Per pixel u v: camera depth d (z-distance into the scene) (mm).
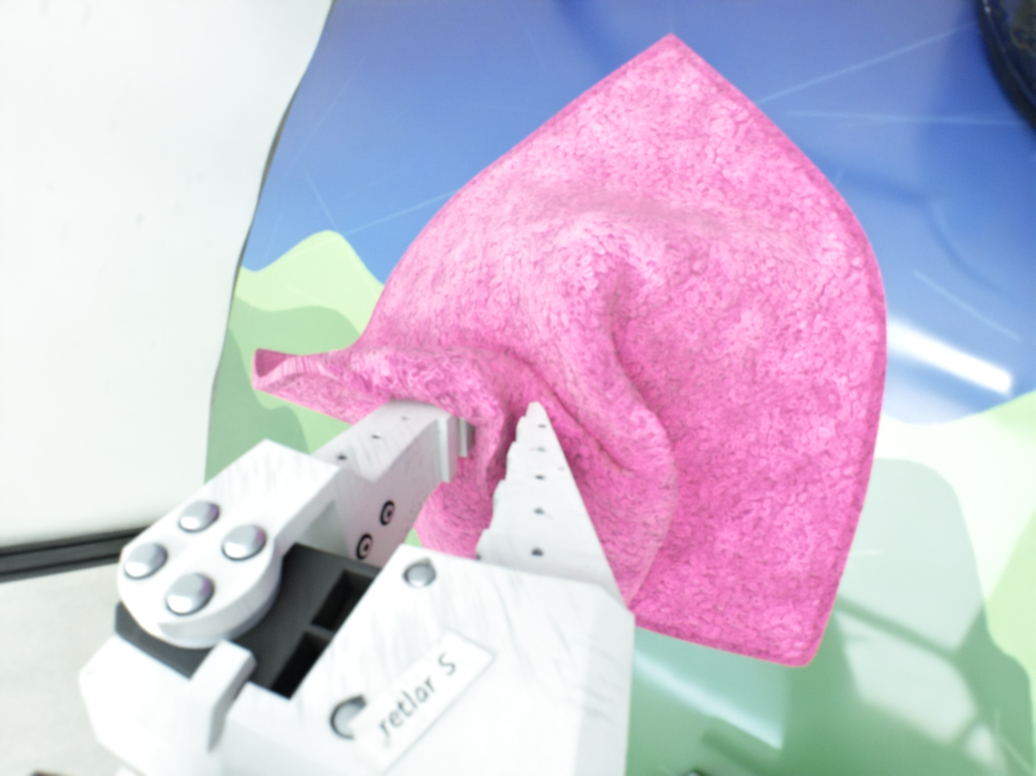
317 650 53
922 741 98
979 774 86
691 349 126
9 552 214
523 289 119
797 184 126
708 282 115
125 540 285
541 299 113
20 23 145
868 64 113
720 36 140
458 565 57
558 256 111
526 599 53
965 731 91
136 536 299
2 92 152
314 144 271
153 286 270
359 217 240
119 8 179
